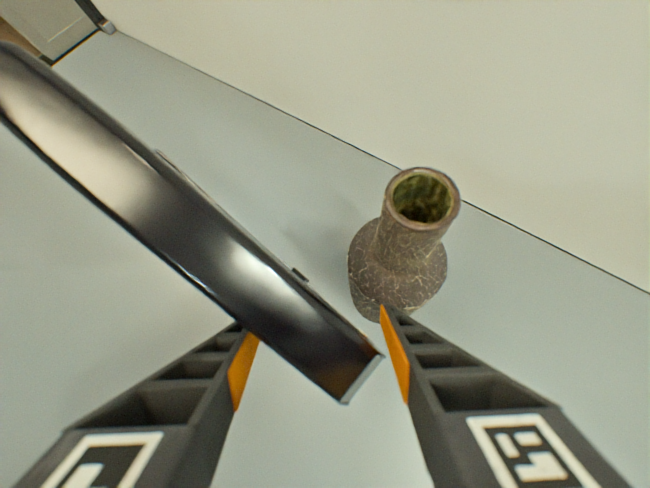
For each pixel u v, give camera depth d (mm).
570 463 55
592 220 247
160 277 334
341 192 354
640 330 265
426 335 105
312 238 334
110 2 462
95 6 511
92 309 327
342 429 258
